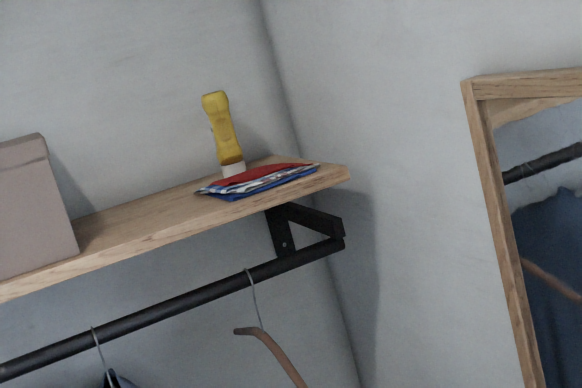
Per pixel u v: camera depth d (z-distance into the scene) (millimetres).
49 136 1182
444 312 1011
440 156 889
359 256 1238
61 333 1217
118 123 1222
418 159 943
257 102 1312
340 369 1427
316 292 1392
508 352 887
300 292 1379
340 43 1047
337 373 1425
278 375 1377
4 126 1154
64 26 1175
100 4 1194
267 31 1306
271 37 1297
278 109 1329
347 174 1037
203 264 1301
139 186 1245
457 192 879
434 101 863
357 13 971
